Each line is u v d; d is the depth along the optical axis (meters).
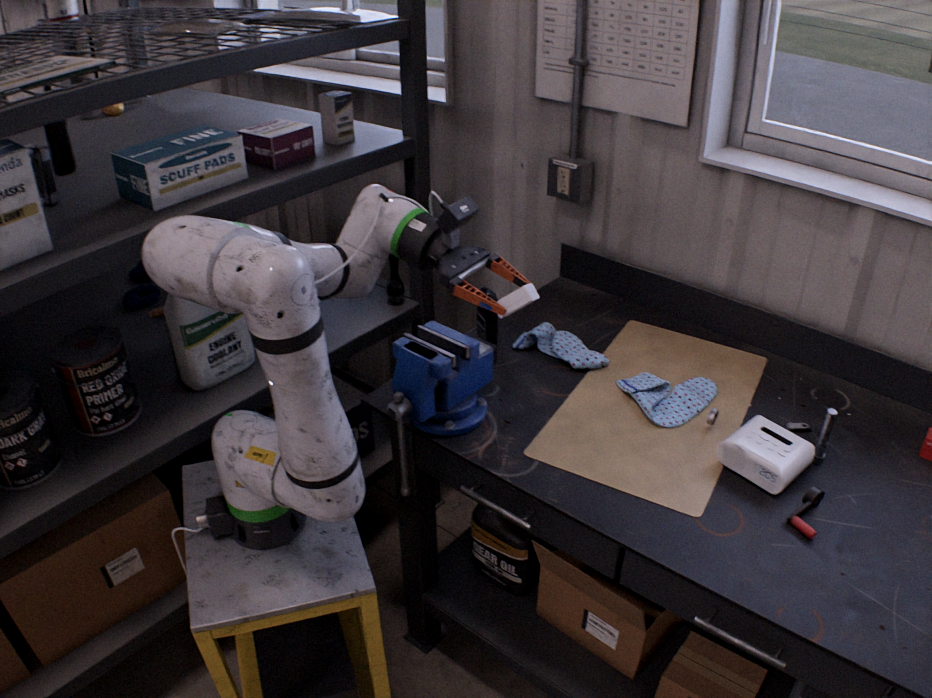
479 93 1.984
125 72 1.175
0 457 1.315
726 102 1.607
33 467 1.362
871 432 1.404
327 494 1.140
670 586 1.199
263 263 0.915
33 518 1.297
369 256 1.370
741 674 1.464
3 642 1.394
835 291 1.529
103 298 2.076
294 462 1.104
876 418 1.443
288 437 1.081
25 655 1.526
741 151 1.653
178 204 1.411
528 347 1.703
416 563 1.770
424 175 1.835
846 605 1.039
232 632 1.206
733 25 1.500
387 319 1.941
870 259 1.448
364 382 2.966
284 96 2.567
